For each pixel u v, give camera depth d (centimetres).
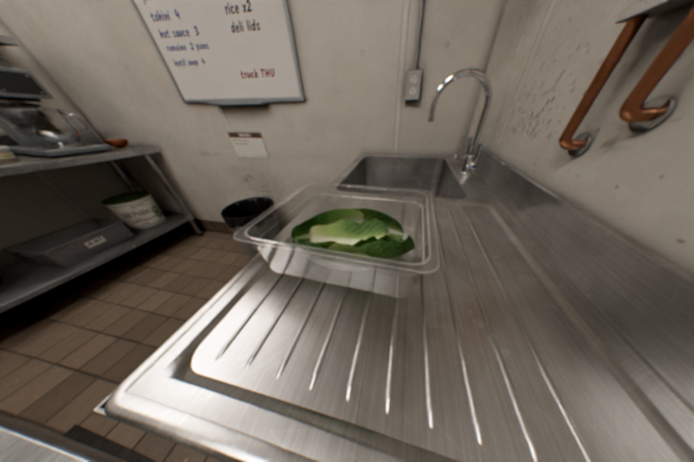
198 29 102.6
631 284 24.1
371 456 16.6
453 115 98.6
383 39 88.6
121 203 151.9
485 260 37.2
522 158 51.4
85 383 95.3
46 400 91.0
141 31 111.0
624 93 29.2
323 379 21.7
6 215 132.4
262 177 149.4
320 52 96.6
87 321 122.3
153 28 107.6
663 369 21.0
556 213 36.1
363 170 112.8
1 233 131.7
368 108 105.6
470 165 72.5
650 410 19.1
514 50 62.9
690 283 19.8
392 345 24.2
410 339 25.1
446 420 18.7
